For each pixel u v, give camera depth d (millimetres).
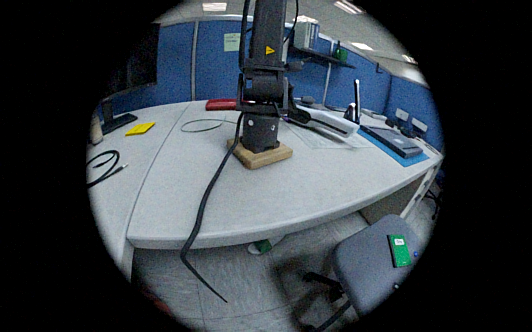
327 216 182
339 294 344
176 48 525
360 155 326
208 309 481
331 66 805
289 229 169
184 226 141
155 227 130
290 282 667
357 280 304
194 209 163
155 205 155
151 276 532
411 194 651
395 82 924
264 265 751
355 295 269
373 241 416
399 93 919
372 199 214
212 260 733
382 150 380
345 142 380
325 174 247
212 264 712
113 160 212
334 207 186
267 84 216
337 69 825
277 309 529
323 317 468
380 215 900
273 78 214
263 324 451
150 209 148
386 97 1068
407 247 354
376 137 455
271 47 194
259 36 183
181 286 551
